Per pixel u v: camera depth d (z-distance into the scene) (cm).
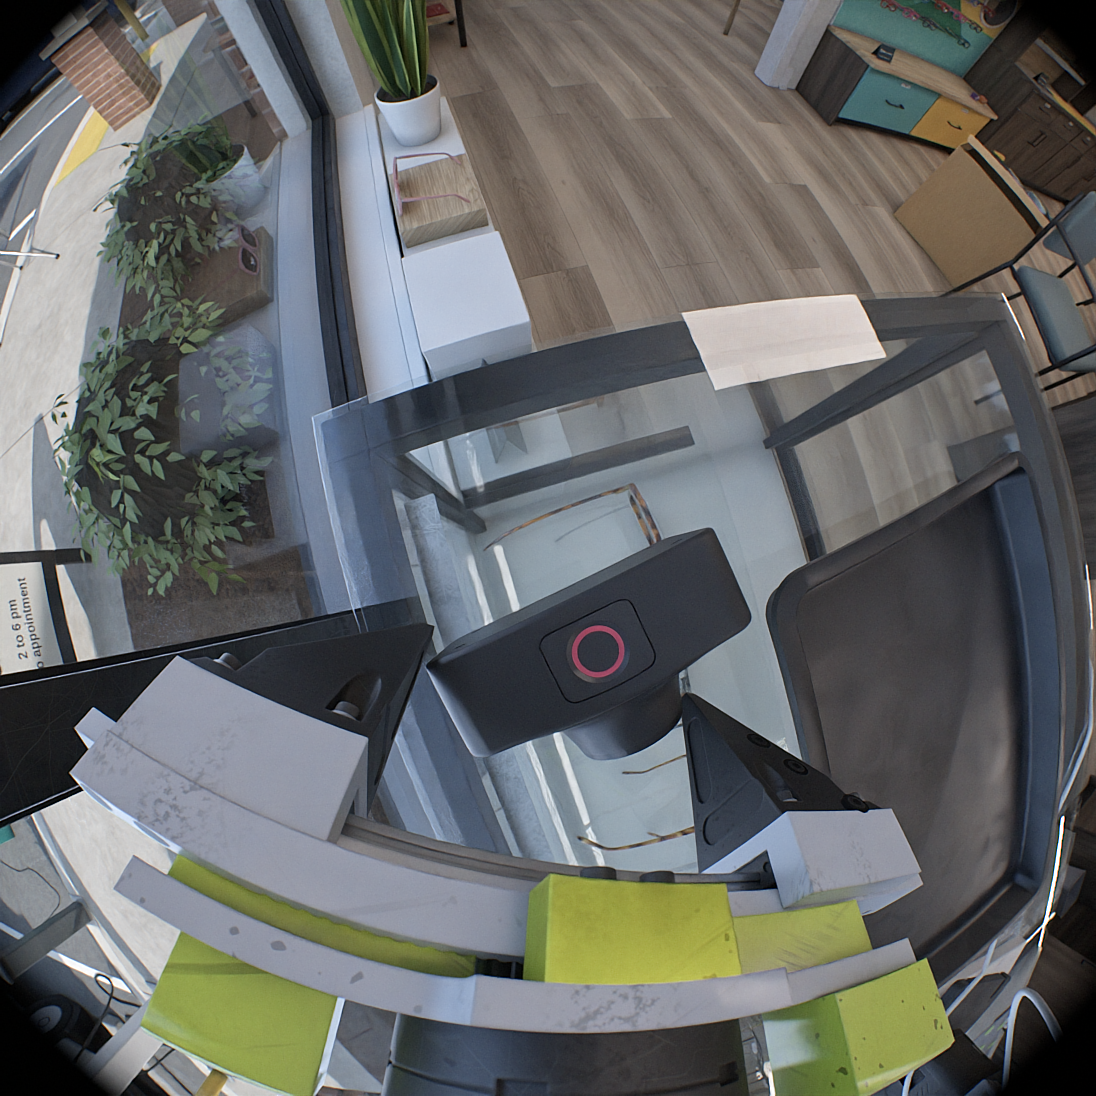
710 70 132.9
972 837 15.8
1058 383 101.2
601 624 11.4
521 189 121.3
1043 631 15.2
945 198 100.3
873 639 16.6
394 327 67.3
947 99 94.8
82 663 12.0
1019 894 13.8
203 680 5.9
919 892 15.5
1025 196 69.5
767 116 130.5
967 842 15.7
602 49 132.0
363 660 9.3
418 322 58.0
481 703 11.1
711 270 120.4
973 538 17.2
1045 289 77.9
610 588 11.4
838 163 129.4
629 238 120.5
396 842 6.3
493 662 11.2
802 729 13.6
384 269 68.2
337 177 69.1
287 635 28.2
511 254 118.8
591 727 11.9
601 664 11.3
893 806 15.9
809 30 95.6
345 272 66.1
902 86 95.7
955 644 16.7
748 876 7.3
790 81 129.8
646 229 121.0
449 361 62.9
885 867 6.3
